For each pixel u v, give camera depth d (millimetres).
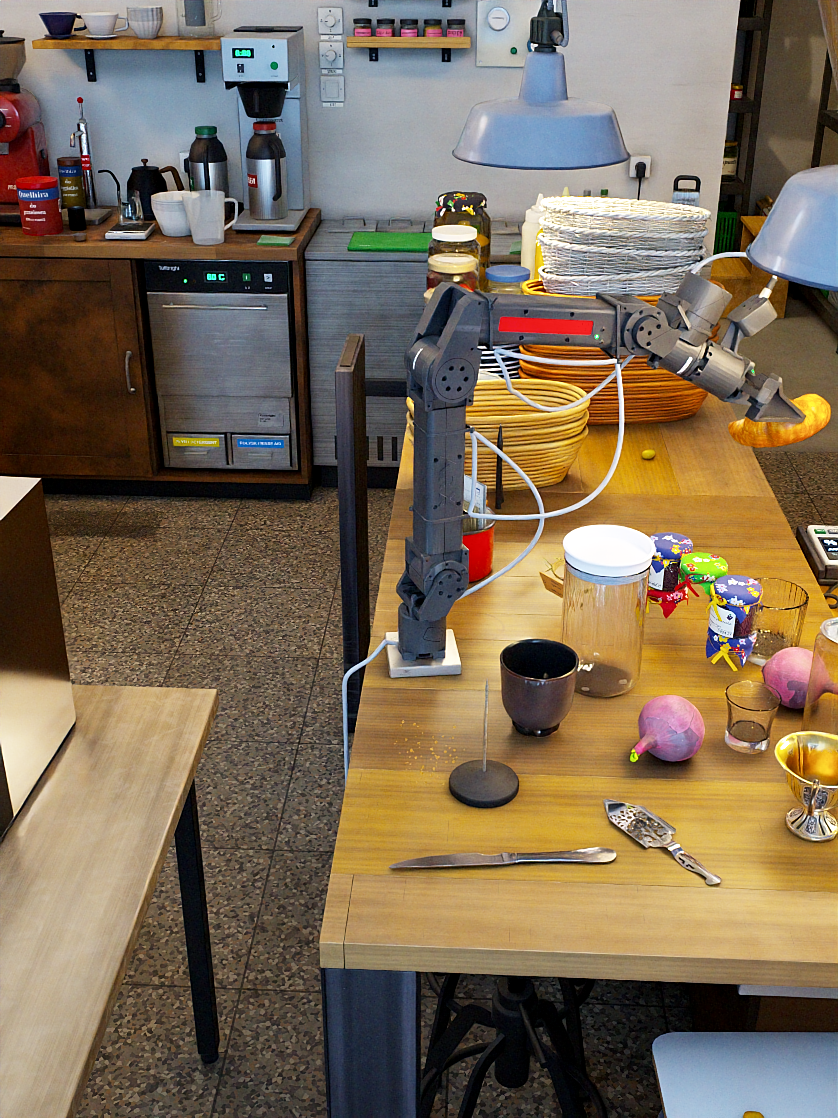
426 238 4191
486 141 2108
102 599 3761
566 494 2050
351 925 1171
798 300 6732
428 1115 2088
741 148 7076
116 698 1934
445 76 4275
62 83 4351
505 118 2086
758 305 1519
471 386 1409
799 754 1299
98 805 1701
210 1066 2231
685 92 4258
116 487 4426
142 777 1757
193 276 4039
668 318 1507
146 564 3965
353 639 3022
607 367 2256
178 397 4251
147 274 4044
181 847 2014
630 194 4419
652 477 2114
